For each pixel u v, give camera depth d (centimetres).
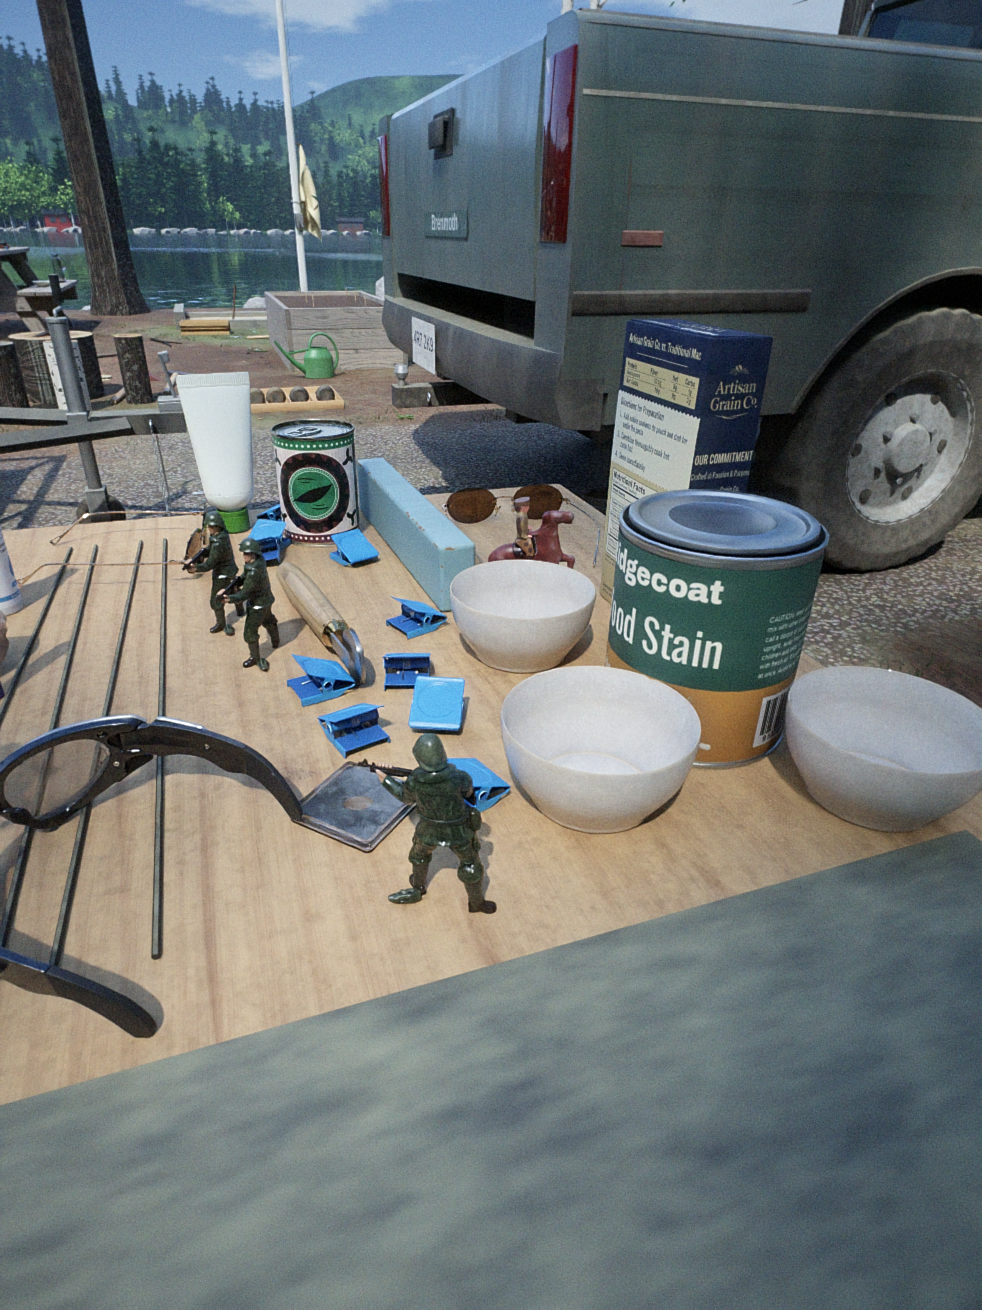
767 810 40.1
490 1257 22.4
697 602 38.8
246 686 50.4
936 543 247.6
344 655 50.0
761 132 170.4
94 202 880.8
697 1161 24.8
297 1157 24.8
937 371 217.5
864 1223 23.3
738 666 40.1
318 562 69.3
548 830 38.6
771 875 36.1
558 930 33.1
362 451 373.2
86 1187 23.9
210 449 71.5
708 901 34.6
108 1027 28.8
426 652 54.7
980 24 350.5
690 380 47.8
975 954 32.2
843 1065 27.8
